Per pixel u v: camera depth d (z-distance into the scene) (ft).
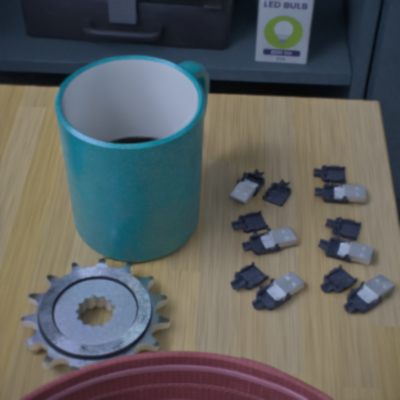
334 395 1.488
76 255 1.708
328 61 3.582
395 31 3.287
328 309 1.623
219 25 3.526
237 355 1.544
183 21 3.530
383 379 1.513
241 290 1.652
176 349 1.551
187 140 1.521
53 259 1.699
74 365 1.483
